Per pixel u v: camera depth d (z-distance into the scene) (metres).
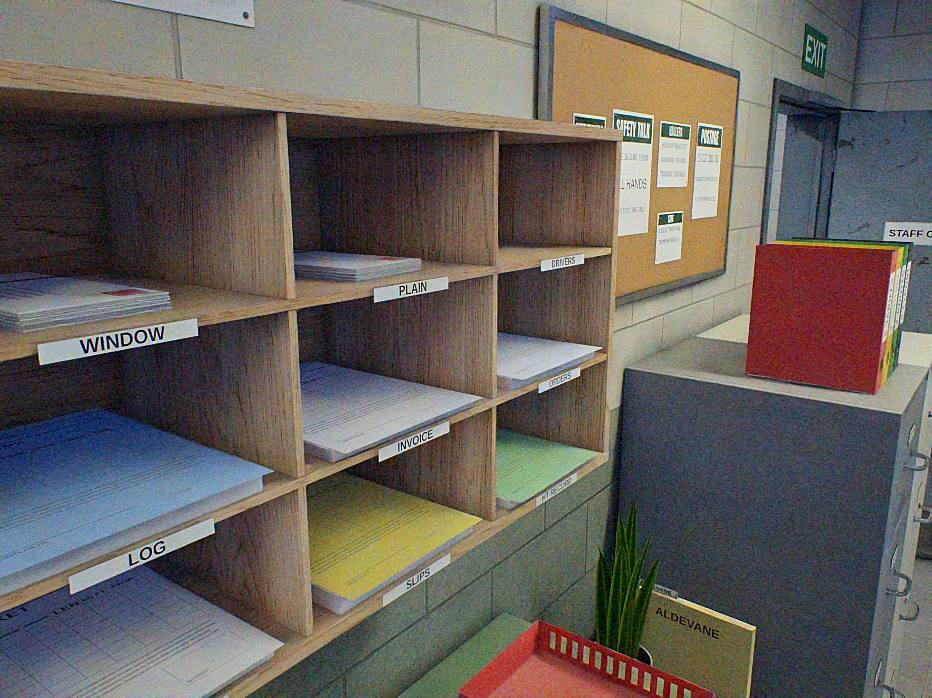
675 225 1.962
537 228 1.138
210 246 0.663
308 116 0.620
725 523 1.781
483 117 0.781
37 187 0.714
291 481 0.639
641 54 1.673
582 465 1.089
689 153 1.977
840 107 3.156
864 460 1.566
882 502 1.559
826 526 1.637
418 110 0.699
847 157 3.304
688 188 2.005
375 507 0.903
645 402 1.853
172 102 0.505
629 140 1.679
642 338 1.942
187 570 0.794
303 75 0.956
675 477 1.839
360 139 0.929
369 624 1.209
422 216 0.890
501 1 1.267
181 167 0.668
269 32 0.906
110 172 0.745
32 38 0.699
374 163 0.922
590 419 1.141
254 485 0.611
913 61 3.390
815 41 2.891
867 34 3.480
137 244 0.738
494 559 1.496
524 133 0.858
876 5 3.438
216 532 0.744
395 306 0.944
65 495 0.562
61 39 0.719
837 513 1.618
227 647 0.641
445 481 0.945
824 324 1.670
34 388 0.736
